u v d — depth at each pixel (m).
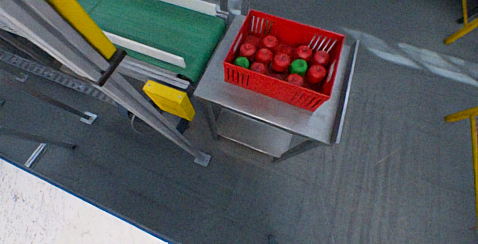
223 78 0.714
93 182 1.332
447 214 1.252
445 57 1.727
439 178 1.337
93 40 0.260
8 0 0.167
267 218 1.246
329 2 1.995
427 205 1.273
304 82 0.701
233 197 1.294
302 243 1.194
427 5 1.975
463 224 1.230
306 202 1.281
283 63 0.656
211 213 1.258
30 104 1.560
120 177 1.344
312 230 1.220
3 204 0.495
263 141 1.193
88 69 0.263
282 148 1.176
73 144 1.434
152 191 1.309
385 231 1.217
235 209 1.266
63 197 0.501
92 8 0.845
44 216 0.484
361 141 1.437
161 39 0.778
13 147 1.427
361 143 1.432
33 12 0.190
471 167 1.364
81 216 0.484
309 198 1.290
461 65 1.694
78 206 0.493
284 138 1.199
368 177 1.340
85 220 0.481
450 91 1.596
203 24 0.808
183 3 0.784
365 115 1.516
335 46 0.683
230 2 1.999
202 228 1.226
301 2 1.996
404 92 1.593
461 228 1.222
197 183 1.328
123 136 1.457
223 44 0.775
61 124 1.494
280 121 0.649
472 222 1.235
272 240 1.100
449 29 1.852
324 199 1.288
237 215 1.253
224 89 0.696
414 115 1.515
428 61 1.711
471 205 1.272
